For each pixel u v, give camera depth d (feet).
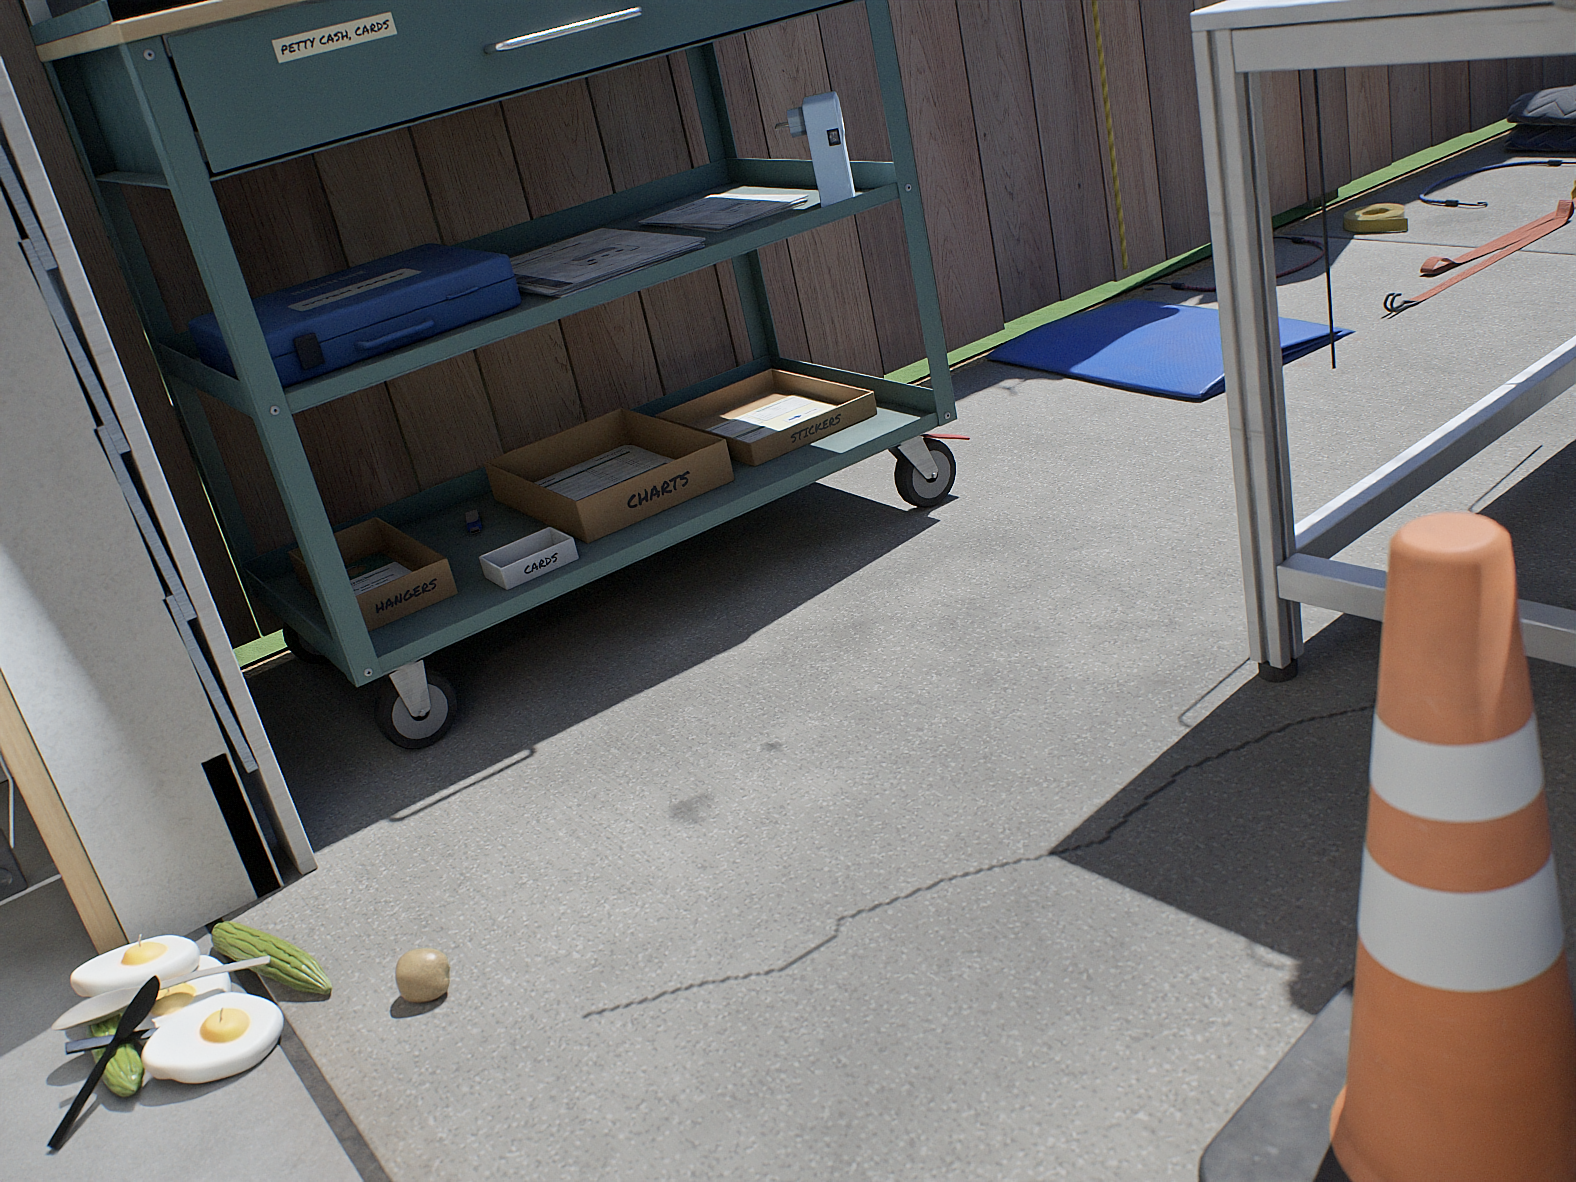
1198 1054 3.762
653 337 7.978
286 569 7.024
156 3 6.035
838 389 7.524
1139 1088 3.702
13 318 4.473
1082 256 9.517
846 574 6.781
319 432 7.121
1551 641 4.361
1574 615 4.367
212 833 5.180
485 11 5.407
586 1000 4.448
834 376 7.757
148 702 4.957
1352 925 4.065
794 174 7.340
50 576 4.699
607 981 4.509
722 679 6.112
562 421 7.800
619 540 6.530
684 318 8.054
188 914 5.200
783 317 8.393
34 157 4.404
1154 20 9.388
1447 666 2.694
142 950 4.804
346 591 5.628
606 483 7.170
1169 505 6.738
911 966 4.289
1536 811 2.812
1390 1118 3.109
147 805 5.034
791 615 6.517
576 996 4.475
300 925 5.119
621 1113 3.993
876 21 6.314
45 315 4.519
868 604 6.459
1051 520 6.853
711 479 6.839
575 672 6.447
